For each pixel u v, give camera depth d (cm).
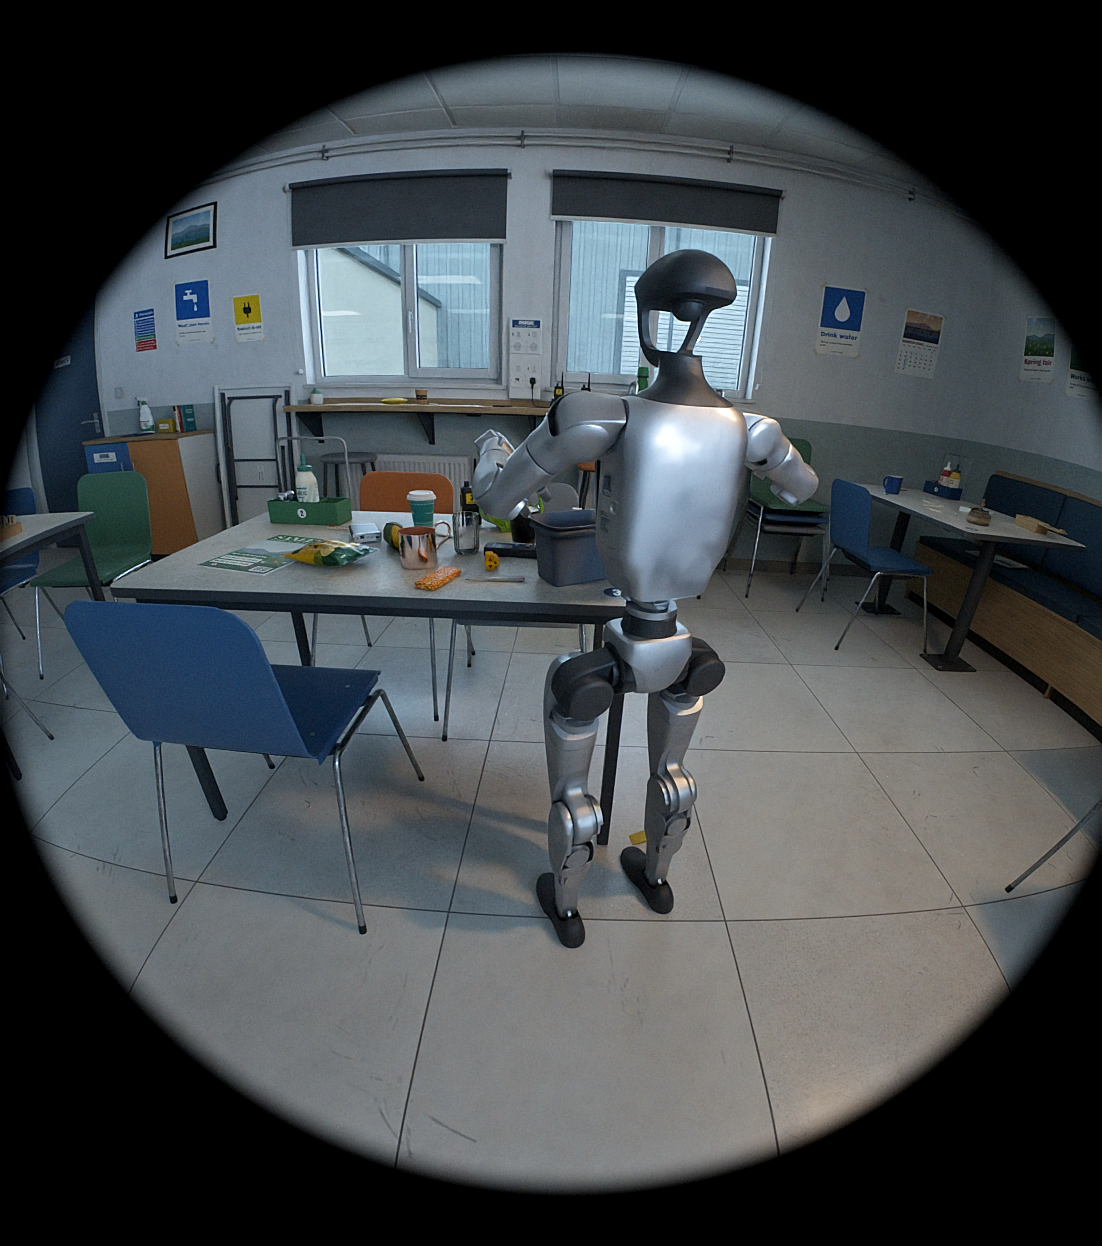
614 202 265.1
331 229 270.3
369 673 126.8
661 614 79.6
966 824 141.7
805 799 153.0
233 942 101.0
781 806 150.2
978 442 305.3
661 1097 79.7
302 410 287.6
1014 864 125.9
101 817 127.2
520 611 100.0
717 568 362.7
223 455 323.2
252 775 150.8
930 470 329.6
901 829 140.9
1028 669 224.7
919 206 256.7
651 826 111.2
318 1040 84.8
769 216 265.3
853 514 240.6
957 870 126.0
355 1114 72.9
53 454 327.3
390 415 321.6
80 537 161.3
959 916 112.4
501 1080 81.8
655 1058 86.4
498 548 124.6
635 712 193.4
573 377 320.1
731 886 123.8
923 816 145.6
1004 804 148.9
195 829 128.9
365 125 233.9
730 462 69.5
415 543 111.0
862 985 98.4
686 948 108.1
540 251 279.9
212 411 318.8
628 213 267.6
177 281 280.8
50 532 143.5
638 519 68.4
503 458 81.8
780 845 136.2
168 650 77.8
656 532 70.1
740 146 250.6
